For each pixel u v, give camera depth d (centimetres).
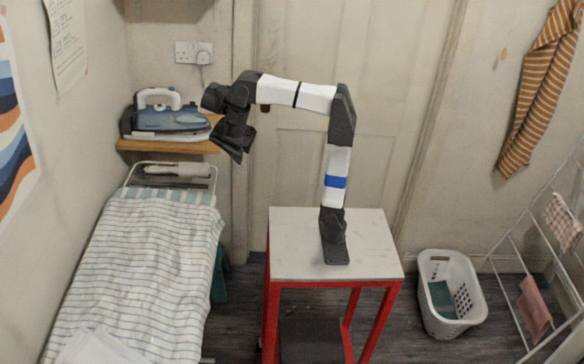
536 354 192.3
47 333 100.3
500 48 154.4
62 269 110.3
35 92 90.4
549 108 155.1
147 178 192.0
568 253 217.7
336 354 154.4
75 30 106.0
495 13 145.7
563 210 168.2
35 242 94.9
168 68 159.3
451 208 205.9
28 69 86.0
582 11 132.4
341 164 106.6
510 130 177.9
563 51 141.7
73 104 112.0
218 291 202.6
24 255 89.6
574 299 205.9
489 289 226.0
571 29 135.8
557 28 138.2
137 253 114.9
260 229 223.8
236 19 146.7
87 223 127.8
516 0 142.1
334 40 162.9
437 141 179.7
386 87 174.9
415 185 195.9
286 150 193.9
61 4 96.4
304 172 201.7
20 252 87.8
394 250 124.2
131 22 147.1
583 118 173.3
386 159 198.4
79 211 121.3
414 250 224.0
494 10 145.0
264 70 169.5
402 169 200.9
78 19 106.7
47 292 101.1
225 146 112.6
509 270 235.0
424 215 208.4
